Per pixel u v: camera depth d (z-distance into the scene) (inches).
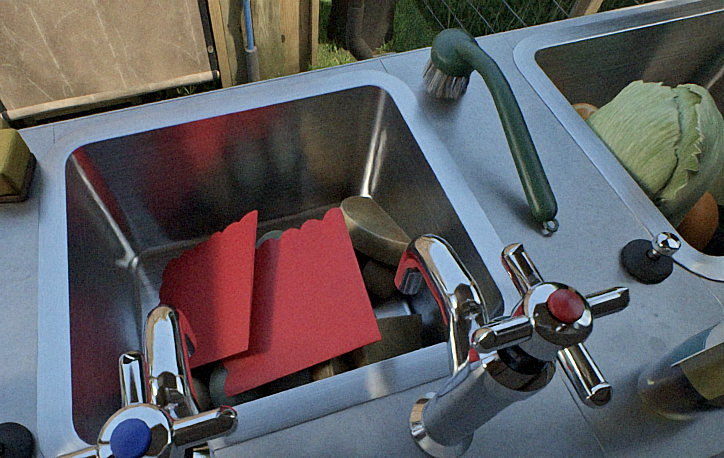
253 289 16.29
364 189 21.03
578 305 5.57
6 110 62.00
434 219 15.43
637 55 19.89
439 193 14.74
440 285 8.26
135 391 5.29
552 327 5.57
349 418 10.97
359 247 17.83
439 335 16.97
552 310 5.58
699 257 13.13
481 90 16.80
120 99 68.08
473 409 7.97
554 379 11.44
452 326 8.10
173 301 18.15
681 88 15.40
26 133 15.70
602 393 5.28
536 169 13.50
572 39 18.18
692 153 14.73
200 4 58.29
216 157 17.49
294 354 14.26
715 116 14.76
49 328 12.03
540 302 5.73
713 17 19.42
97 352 13.58
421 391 11.29
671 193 15.43
